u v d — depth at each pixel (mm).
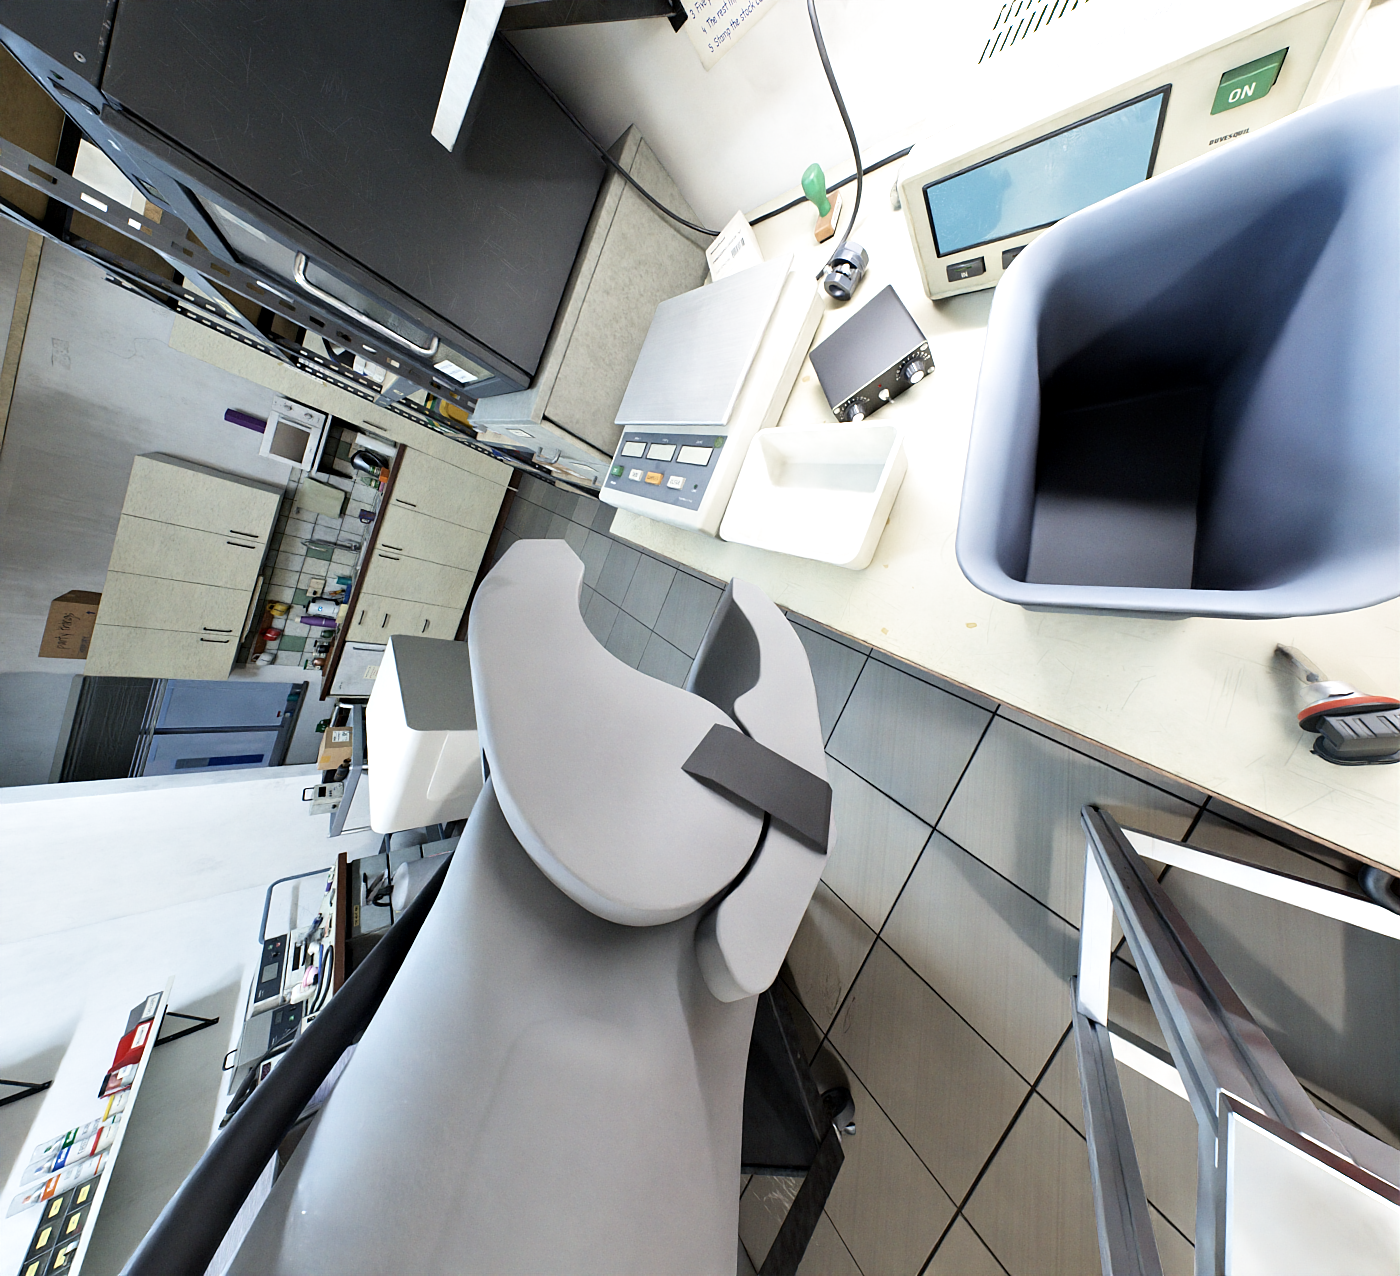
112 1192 1311
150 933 1915
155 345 2414
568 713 72
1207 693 221
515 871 61
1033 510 287
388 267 466
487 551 3642
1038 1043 762
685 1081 50
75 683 2611
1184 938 334
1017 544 238
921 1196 829
